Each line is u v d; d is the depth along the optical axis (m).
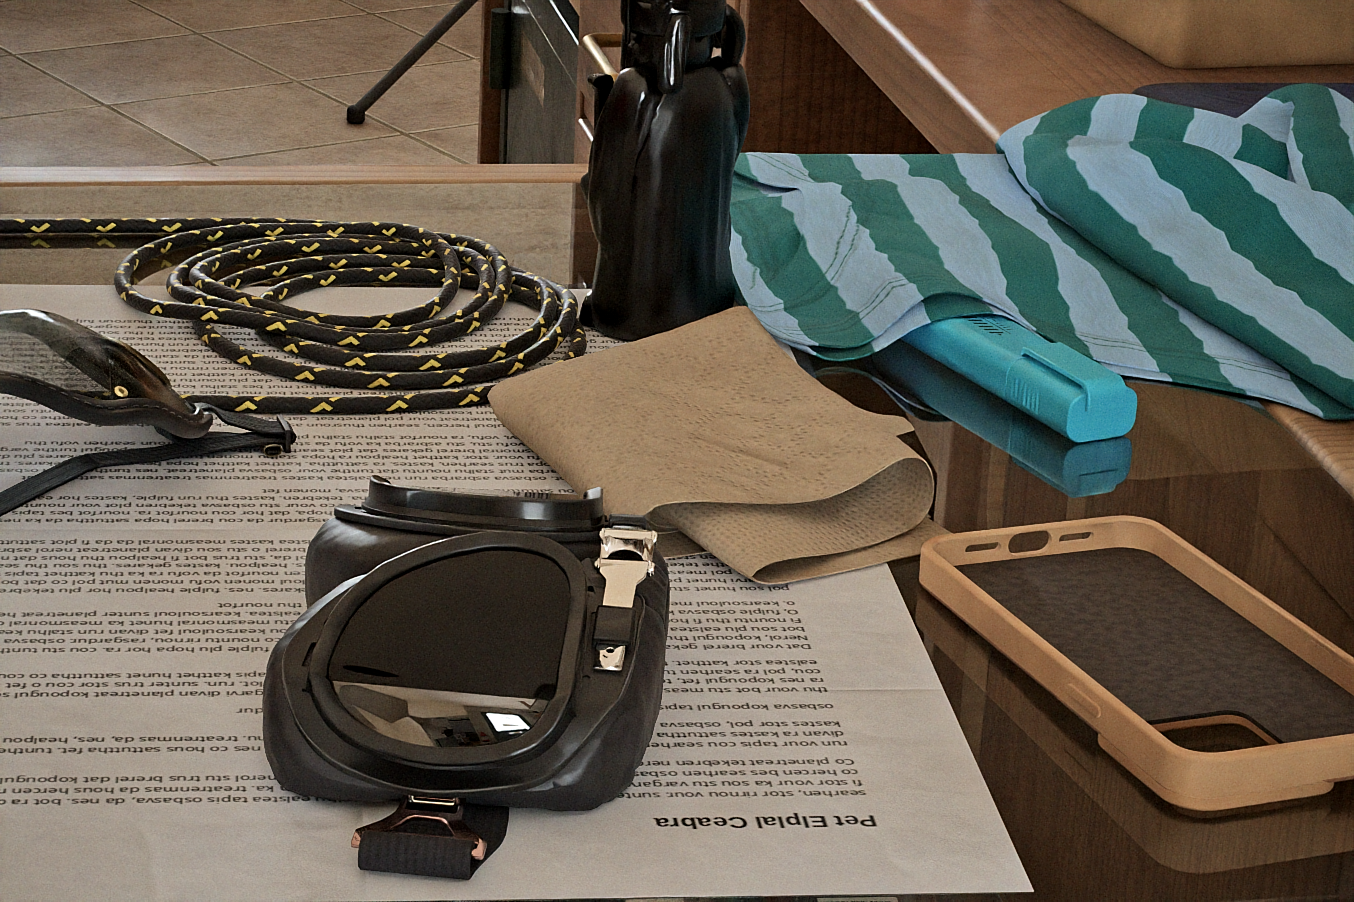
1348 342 1.070
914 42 1.551
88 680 0.826
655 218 1.065
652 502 0.905
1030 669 0.848
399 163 4.482
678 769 0.796
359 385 1.025
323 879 0.738
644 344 1.000
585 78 2.486
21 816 0.758
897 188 1.199
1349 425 1.040
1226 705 0.834
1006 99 1.464
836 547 0.919
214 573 0.891
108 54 4.935
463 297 1.115
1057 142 1.243
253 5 5.255
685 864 0.752
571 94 2.647
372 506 0.848
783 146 1.982
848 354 1.075
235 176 1.230
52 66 4.857
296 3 5.281
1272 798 0.792
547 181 1.247
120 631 0.854
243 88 4.803
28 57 4.897
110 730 0.801
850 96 1.978
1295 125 1.248
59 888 0.728
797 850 0.761
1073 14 1.618
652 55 1.054
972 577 0.908
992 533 0.916
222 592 0.880
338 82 4.852
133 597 0.874
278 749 0.768
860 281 1.117
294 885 0.734
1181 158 1.173
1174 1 1.519
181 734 0.801
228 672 0.834
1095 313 1.117
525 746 0.754
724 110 1.067
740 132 1.081
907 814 0.780
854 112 1.983
